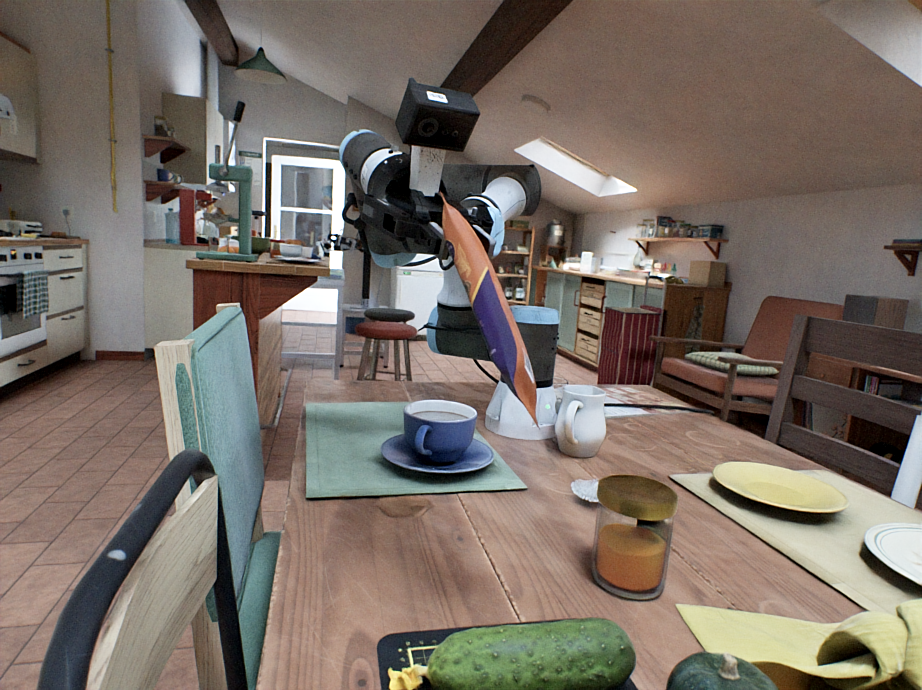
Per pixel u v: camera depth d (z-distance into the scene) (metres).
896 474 1.094
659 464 0.877
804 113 2.856
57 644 0.318
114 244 4.389
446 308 0.975
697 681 0.364
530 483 0.769
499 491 0.737
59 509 2.165
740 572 0.587
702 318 4.366
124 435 2.950
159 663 0.504
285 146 9.704
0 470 2.461
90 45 4.150
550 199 6.948
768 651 0.459
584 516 0.684
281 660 0.421
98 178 4.294
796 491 0.777
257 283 2.415
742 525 0.685
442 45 3.958
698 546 0.633
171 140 4.385
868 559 0.625
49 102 4.152
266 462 2.727
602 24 2.865
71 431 2.958
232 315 0.948
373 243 0.754
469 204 0.724
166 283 4.512
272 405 3.272
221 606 0.657
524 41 3.038
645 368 3.896
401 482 0.732
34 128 4.083
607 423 1.071
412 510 0.666
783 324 3.553
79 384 3.800
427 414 0.833
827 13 2.186
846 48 2.299
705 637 0.479
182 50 5.449
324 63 5.613
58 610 1.615
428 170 0.579
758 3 2.266
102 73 4.193
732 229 4.383
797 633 0.493
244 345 0.987
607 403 1.173
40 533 1.996
